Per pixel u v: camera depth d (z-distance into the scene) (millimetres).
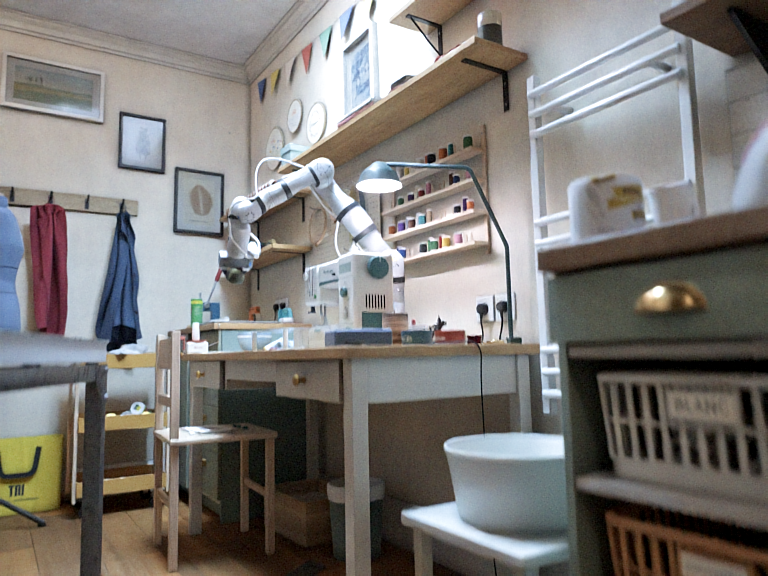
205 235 3785
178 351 2217
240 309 3856
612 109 1632
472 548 1167
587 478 938
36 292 3167
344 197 2239
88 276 3406
